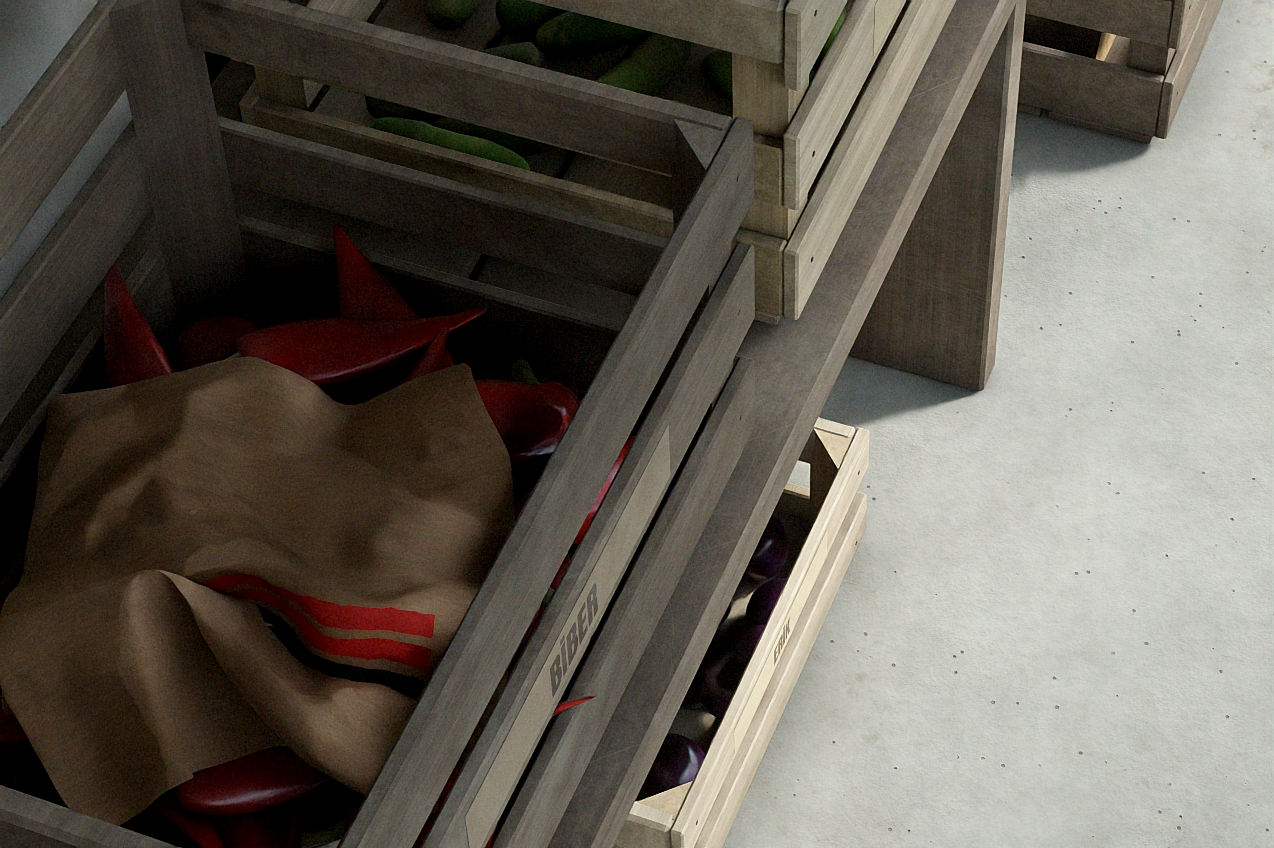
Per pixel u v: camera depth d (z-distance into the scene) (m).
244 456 1.429
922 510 2.102
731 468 1.531
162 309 1.599
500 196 1.494
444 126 1.681
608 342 1.538
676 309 1.349
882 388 2.176
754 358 1.602
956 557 2.074
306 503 1.413
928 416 2.157
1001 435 2.143
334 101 1.724
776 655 1.908
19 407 1.598
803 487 2.069
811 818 1.942
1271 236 2.259
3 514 1.491
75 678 1.334
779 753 1.975
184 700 1.342
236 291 1.623
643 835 1.816
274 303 1.624
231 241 1.594
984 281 2.078
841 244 1.654
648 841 1.819
